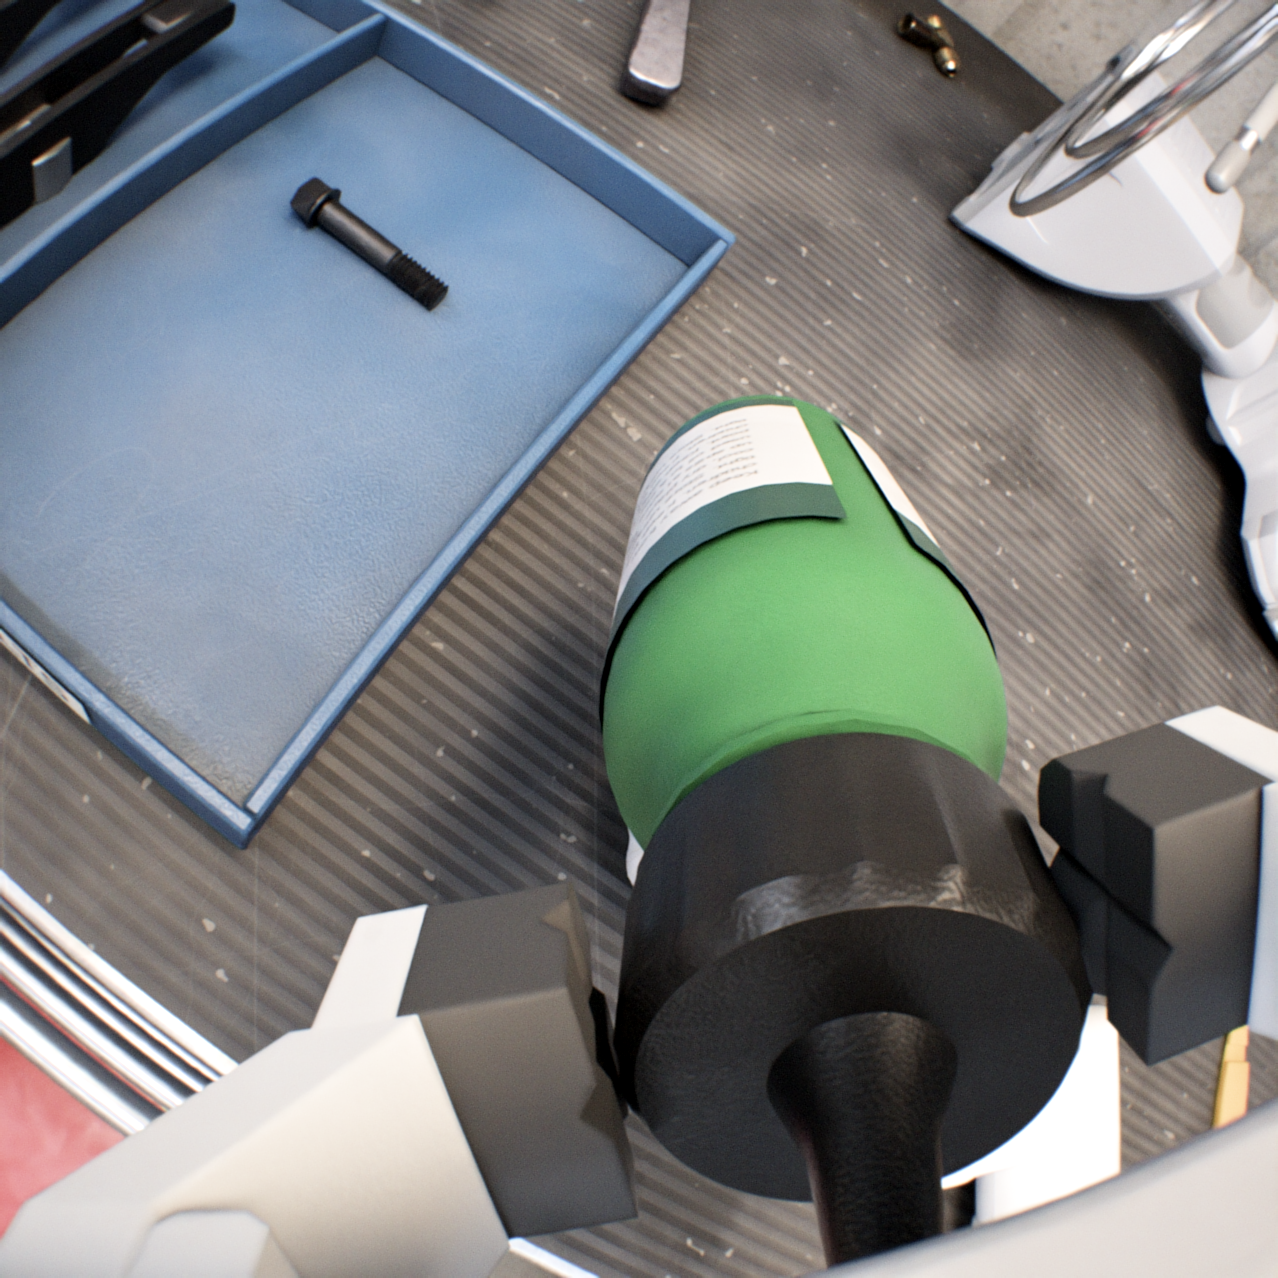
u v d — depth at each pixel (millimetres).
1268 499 330
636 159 293
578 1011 53
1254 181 416
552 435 222
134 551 193
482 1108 52
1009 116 406
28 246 185
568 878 212
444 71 259
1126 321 378
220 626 196
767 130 325
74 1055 220
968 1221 219
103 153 218
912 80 381
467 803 209
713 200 299
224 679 193
